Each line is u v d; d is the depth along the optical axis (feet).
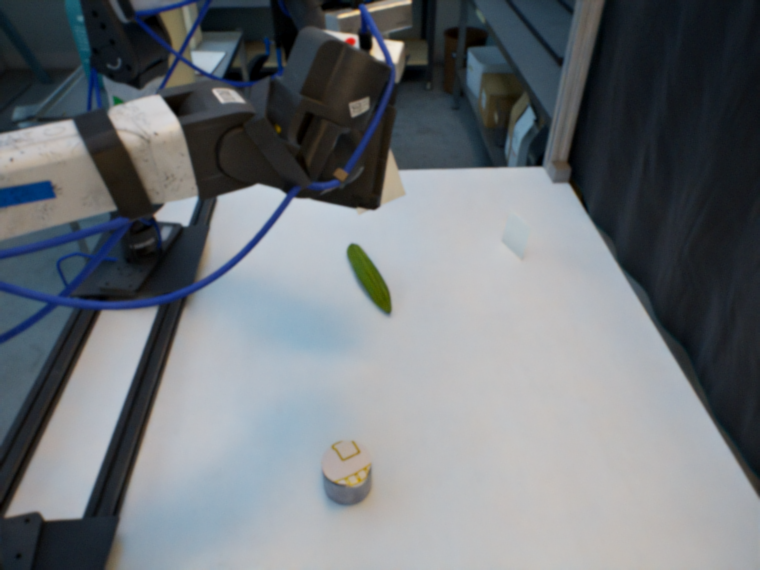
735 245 2.567
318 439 2.559
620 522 2.269
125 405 2.577
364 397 2.740
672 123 2.938
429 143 11.300
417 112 12.431
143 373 2.738
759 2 2.297
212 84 1.380
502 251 3.637
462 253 3.620
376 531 2.237
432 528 2.247
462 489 2.374
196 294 3.312
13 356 6.935
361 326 3.112
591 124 4.001
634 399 2.736
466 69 12.059
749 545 2.202
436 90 13.383
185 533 2.230
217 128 1.256
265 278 3.425
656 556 2.168
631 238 3.381
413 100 12.931
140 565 2.138
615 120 3.534
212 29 13.954
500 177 4.357
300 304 3.248
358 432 2.588
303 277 3.433
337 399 2.731
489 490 2.371
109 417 2.649
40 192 1.175
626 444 2.544
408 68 13.104
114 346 2.994
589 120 4.031
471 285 3.379
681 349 4.778
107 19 2.330
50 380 2.688
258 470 2.440
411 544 2.198
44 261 8.365
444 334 3.067
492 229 3.824
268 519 2.274
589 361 2.921
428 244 3.693
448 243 3.702
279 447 2.527
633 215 3.343
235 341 3.023
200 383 2.804
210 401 2.720
